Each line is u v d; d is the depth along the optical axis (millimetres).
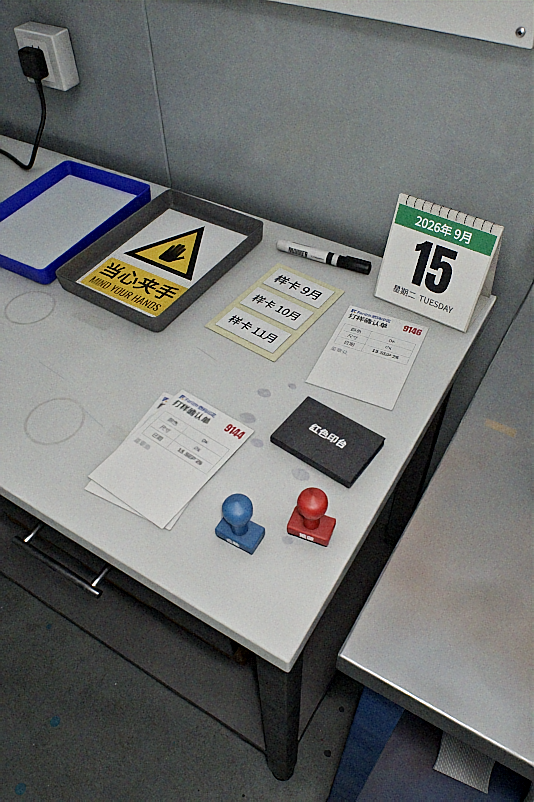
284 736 878
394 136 780
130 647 1163
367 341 778
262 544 602
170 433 689
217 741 1208
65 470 663
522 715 424
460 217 728
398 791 991
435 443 1054
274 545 601
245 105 866
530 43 617
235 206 1003
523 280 819
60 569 734
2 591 1418
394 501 1177
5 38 1020
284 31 763
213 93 880
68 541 779
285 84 812
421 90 724
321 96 796
